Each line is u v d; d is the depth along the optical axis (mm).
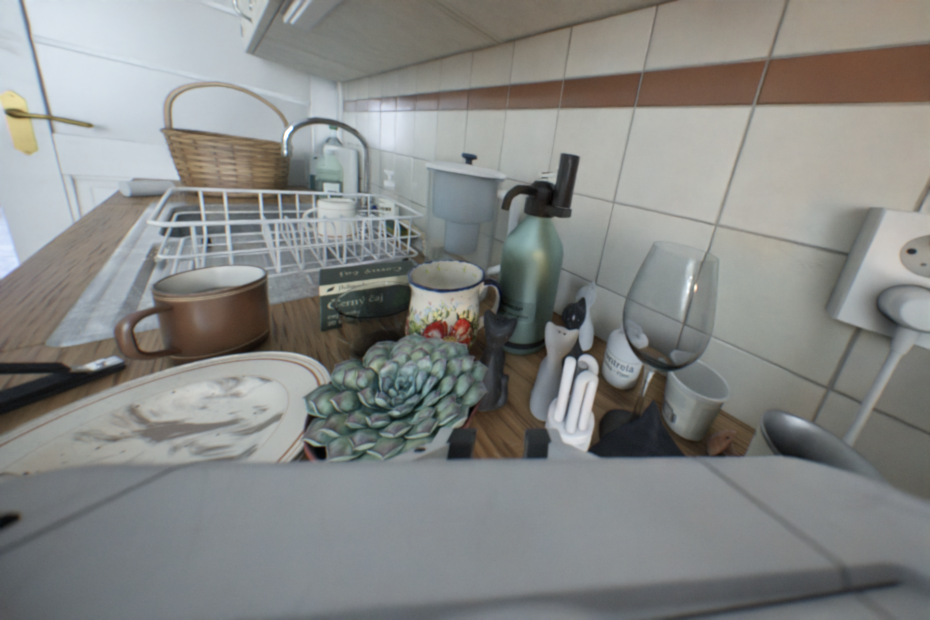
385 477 56
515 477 59
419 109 811
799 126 283
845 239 267
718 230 336
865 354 264
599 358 403
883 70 245
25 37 783
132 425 206
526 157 540
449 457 90
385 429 166
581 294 401
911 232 221
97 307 328
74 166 888
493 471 61
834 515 55
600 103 428
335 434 158
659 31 364
